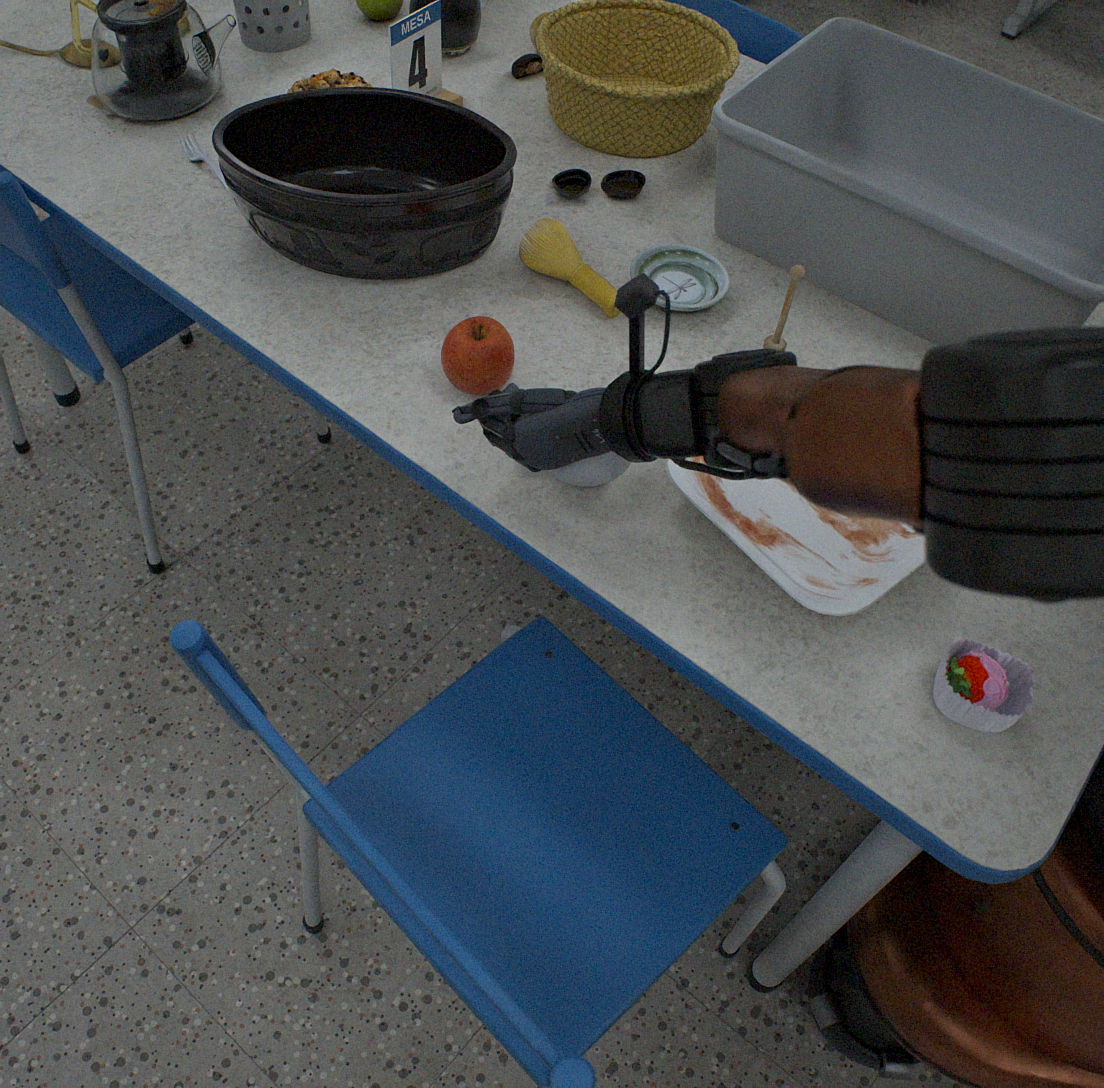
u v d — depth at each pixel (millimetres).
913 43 1025
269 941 1194
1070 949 795
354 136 1000
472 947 843
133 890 1220
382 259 921
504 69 1210
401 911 857
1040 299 828
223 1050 1116
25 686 1381
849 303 971
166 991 1151
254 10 1169
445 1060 1124
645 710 996
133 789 1300
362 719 1380
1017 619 755
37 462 1626
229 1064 1107
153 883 1227
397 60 1046
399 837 899
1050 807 663
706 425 648
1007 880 646
